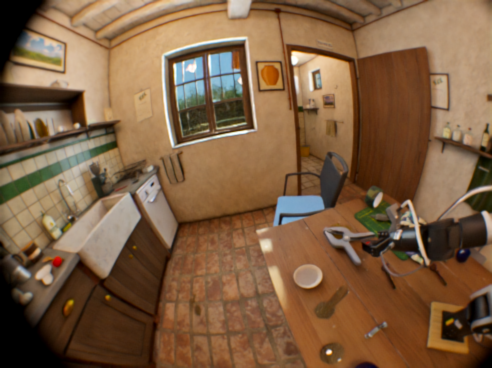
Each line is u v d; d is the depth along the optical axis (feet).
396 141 4.305
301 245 1.686
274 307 2.471
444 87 1.658
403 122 3.721
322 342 0.537
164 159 4.369
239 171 5.591
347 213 2.096
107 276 0.980
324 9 3.139
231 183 5.684
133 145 3.879
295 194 6.723
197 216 5.811
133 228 2.332
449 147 2.163
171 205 5.269
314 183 8.165
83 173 1.738
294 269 1.366
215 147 4.998
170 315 1.836
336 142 9.101
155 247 3.113
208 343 1.390
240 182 5.771
